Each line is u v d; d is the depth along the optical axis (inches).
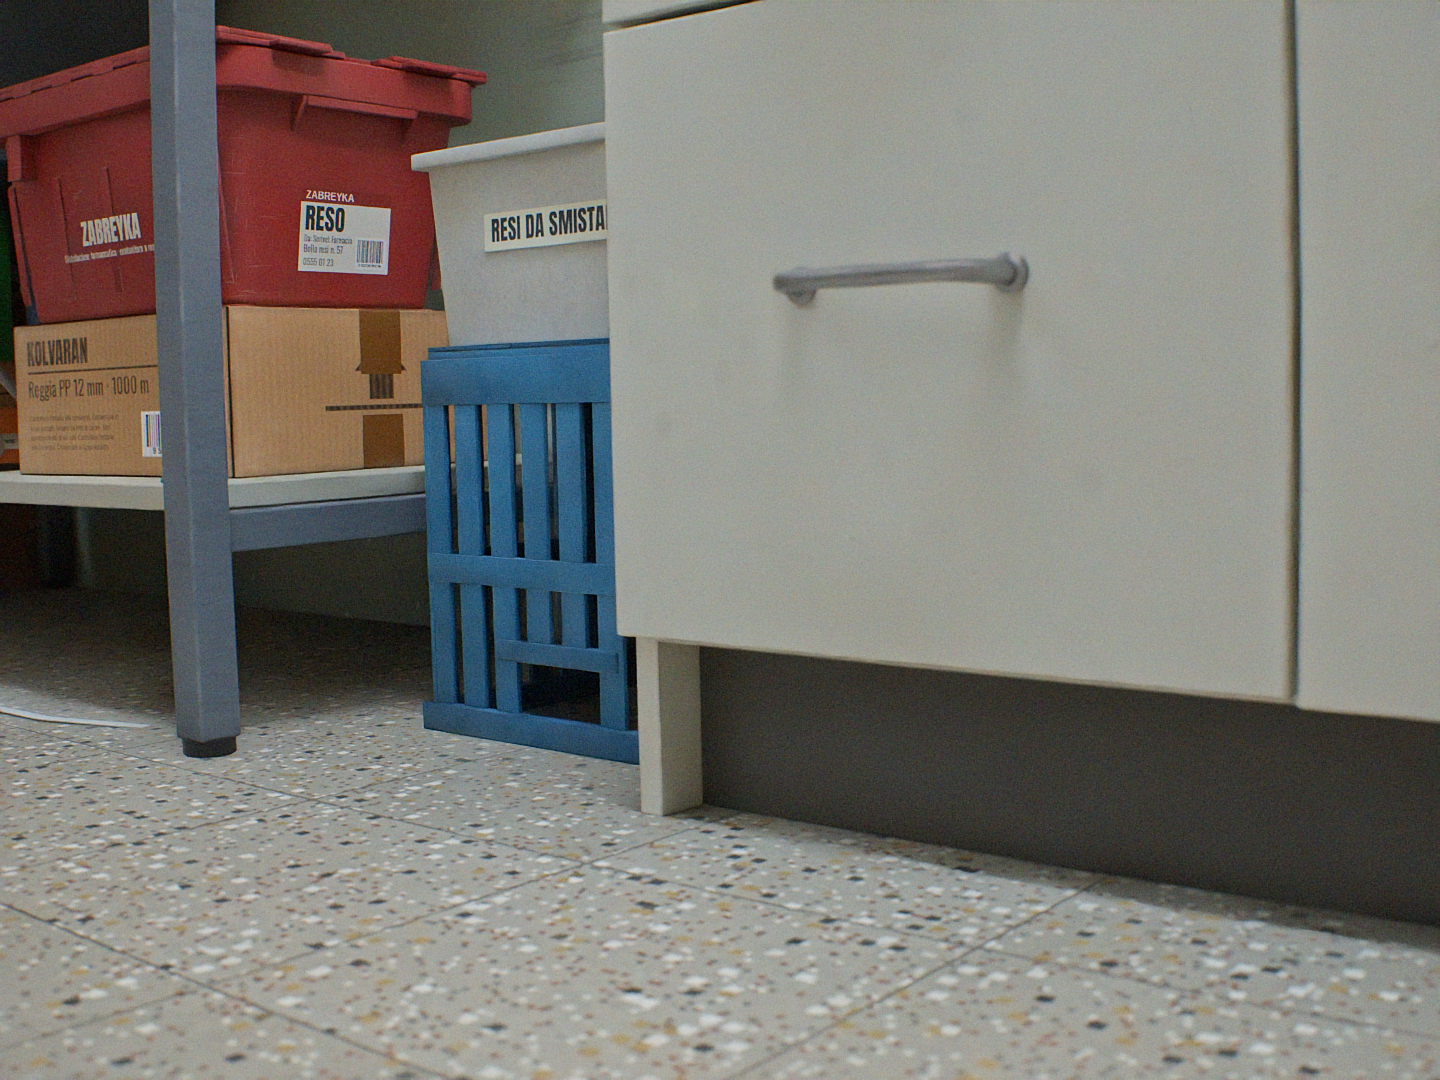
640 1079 24.60
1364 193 27.64
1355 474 28.19
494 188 48.51
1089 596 31.64
